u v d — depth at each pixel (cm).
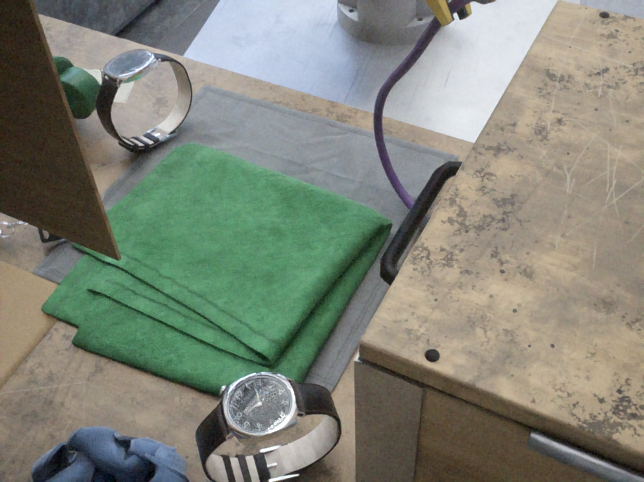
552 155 39.7
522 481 34.2
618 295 33.8
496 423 32.0
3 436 50.8
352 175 65.5
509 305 33.6
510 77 84.7
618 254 35.3
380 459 38.9
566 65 44.5
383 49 88.8
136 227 60.6
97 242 29.5
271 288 56.0
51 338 55.8
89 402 52.3
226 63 88.1
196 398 52.2
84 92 66.3
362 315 56.1
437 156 66.7
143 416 51.4
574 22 47.2
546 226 36.5
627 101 42.2
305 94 72.9
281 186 62.0
